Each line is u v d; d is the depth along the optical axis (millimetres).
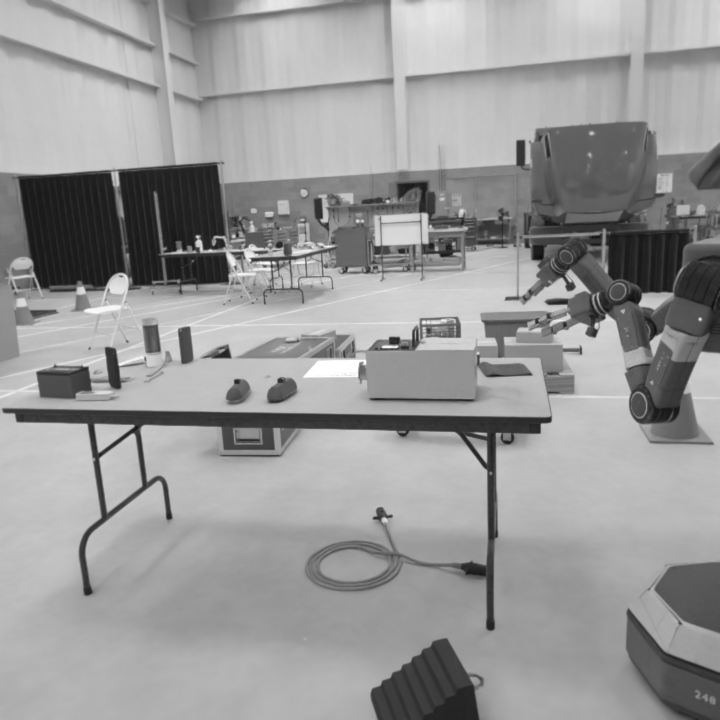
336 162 22655
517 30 20504
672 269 8881
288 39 22032
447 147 21772
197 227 13491
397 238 12522
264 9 21796
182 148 21986
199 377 2571
